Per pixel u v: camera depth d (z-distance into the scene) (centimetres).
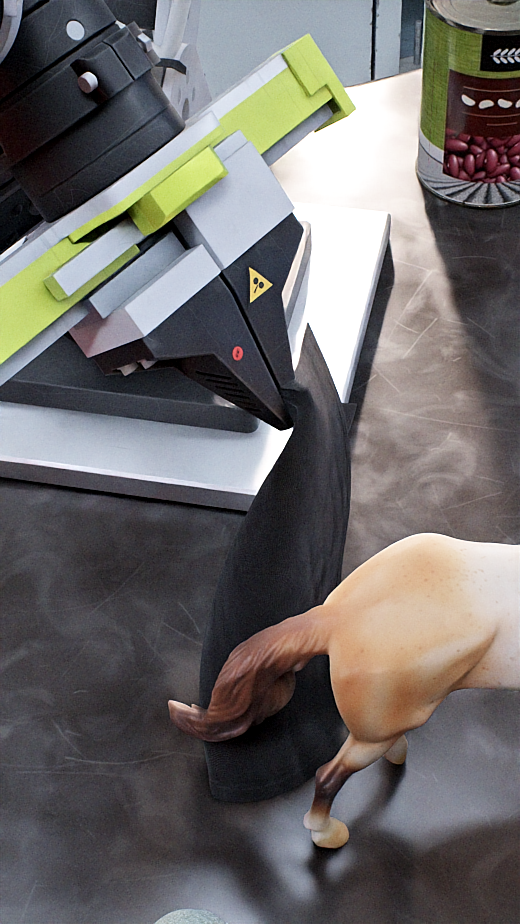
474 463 69.5
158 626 63.5
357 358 73.8
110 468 67.9
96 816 57.2
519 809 56.9
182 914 47.5
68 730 60.0
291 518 53.4
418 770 58.2
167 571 65.6
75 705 60.8
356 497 68.3
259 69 52.6
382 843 56.1
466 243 80.8
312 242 78.9
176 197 47.4
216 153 48.8
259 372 51.0
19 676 61.9
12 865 55.9
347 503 59.7
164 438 69.1
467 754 58.7
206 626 58.0
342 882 55.0
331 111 54.6
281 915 54.2
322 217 80.3
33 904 54.7
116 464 68.1
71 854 56.1
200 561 65.9
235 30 208.1
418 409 72.1
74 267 46.7
